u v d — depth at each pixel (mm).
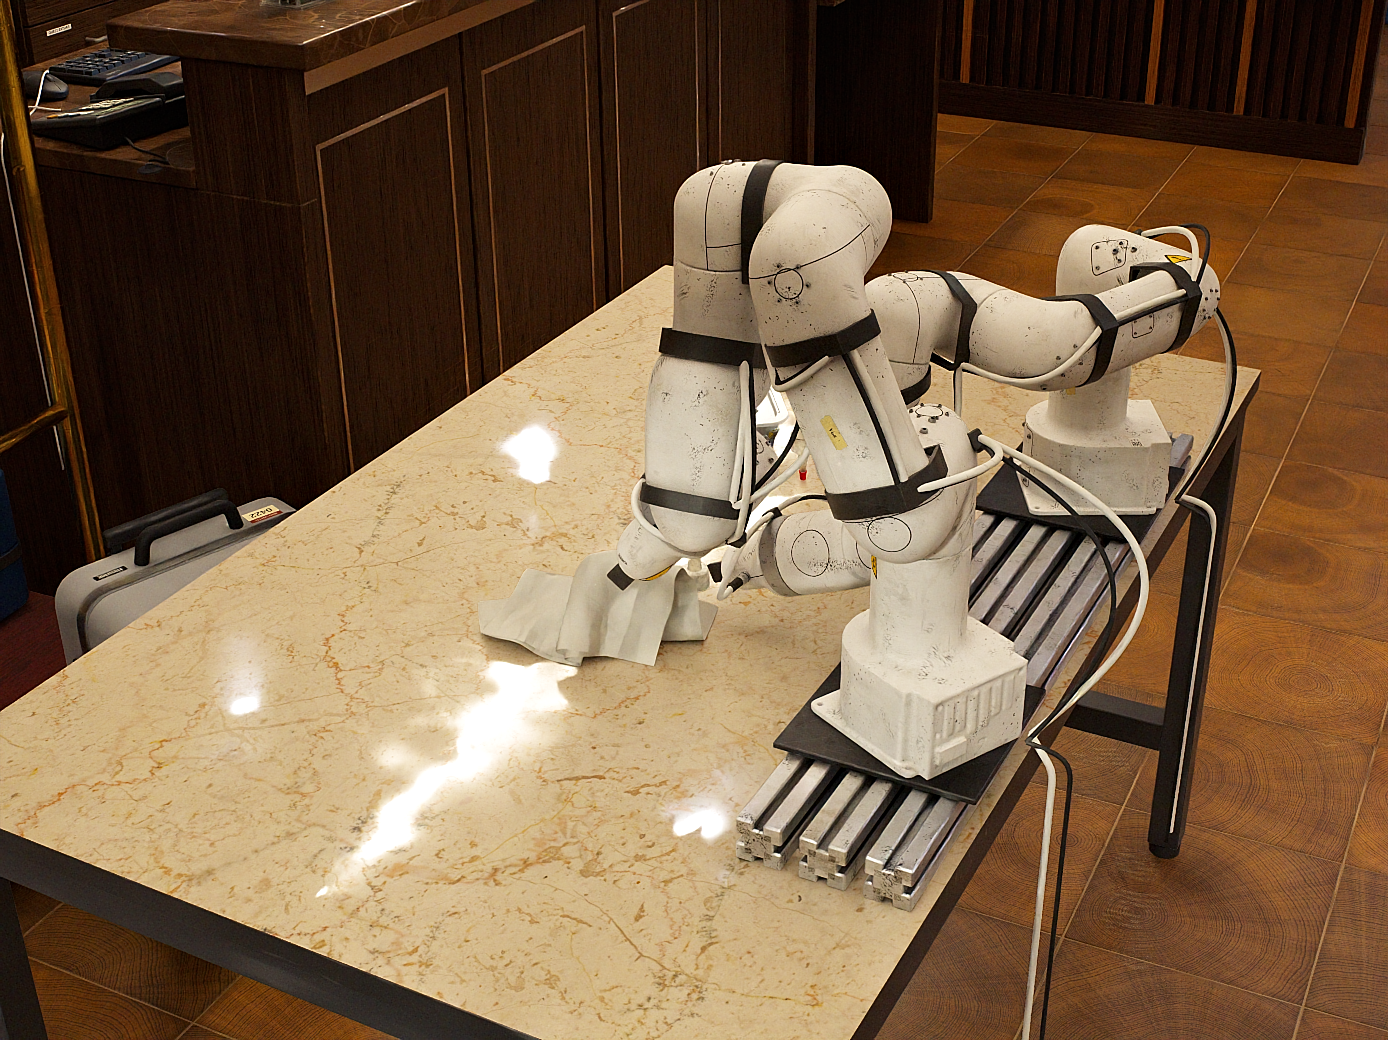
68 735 1628
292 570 1885
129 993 2404
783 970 1353
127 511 2957
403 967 1360
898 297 1611
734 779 1561
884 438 1287
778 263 1267
